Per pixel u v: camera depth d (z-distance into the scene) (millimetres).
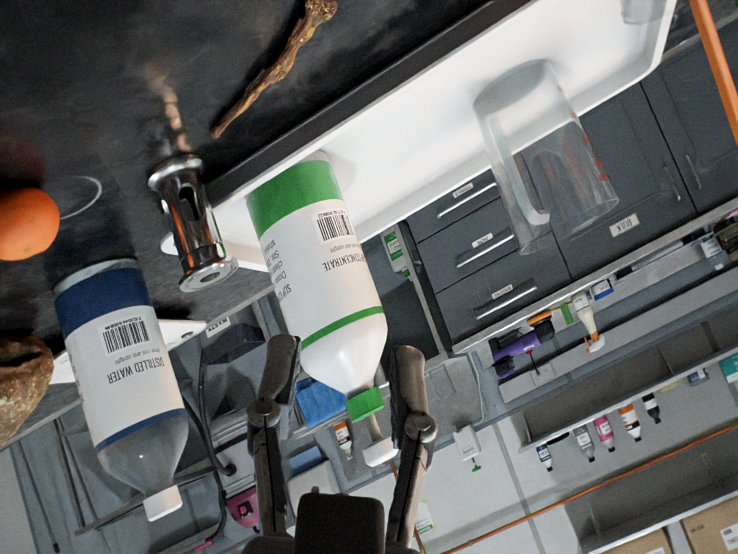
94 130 486
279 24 472
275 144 616
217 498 4432
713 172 3055
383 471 4117
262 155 619
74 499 4115
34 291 686
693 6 449
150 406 667
